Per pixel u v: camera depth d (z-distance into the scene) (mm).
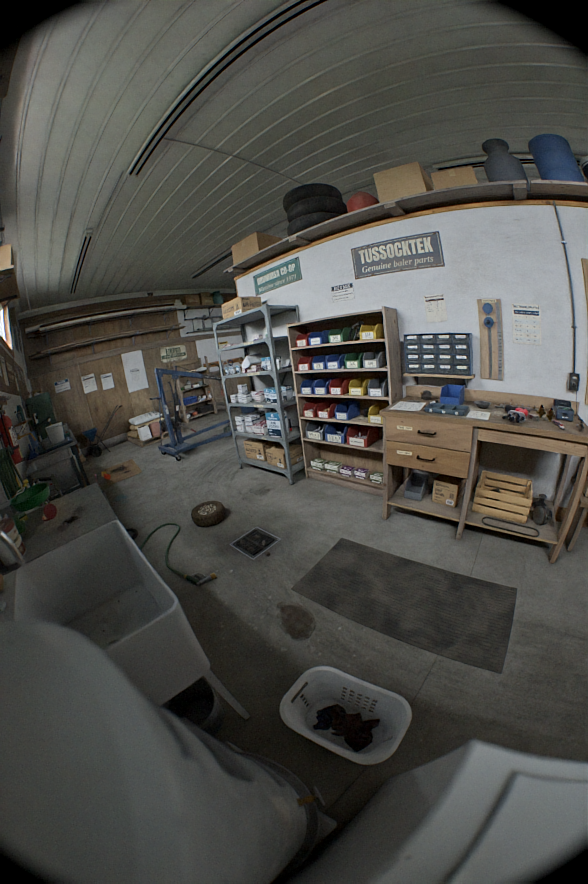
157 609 870
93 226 2209
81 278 3569
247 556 1939
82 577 828
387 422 1800
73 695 137
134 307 5270
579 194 552
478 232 1261
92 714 125
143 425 5426
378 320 2101
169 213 2600
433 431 1591
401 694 845
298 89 863
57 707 118
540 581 1132
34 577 679
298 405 2727
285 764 618
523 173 761
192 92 723
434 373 1826
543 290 1136
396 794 255
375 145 1604
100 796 55
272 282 2676
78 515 993
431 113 952
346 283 2152
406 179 1301
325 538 2025
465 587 1311
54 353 4366
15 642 171
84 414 5222
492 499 1637
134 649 462
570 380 1193
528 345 1370
